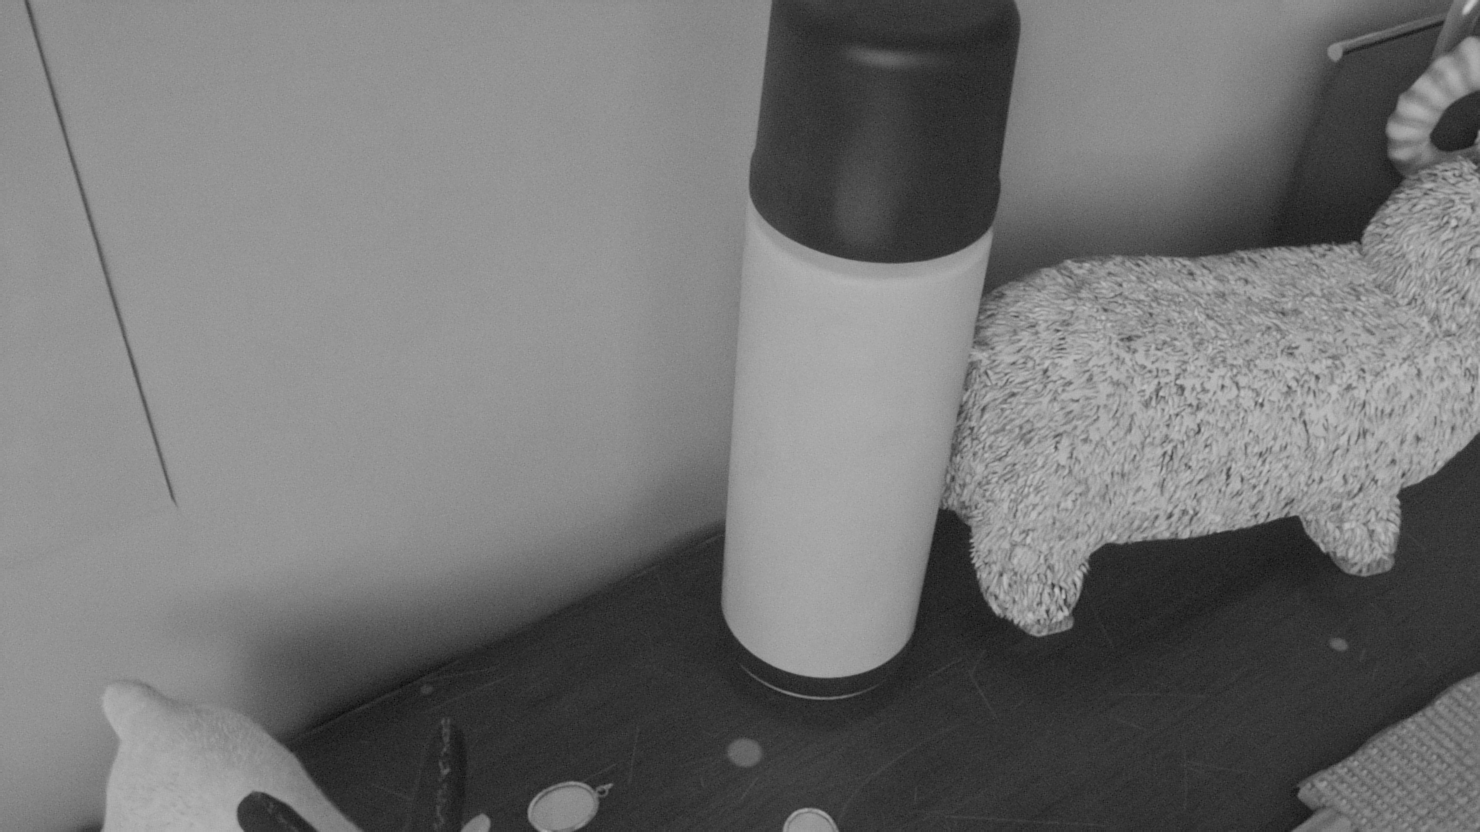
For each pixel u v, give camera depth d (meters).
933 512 0.483
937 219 0.388
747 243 0.423
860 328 0.407
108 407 0.392
